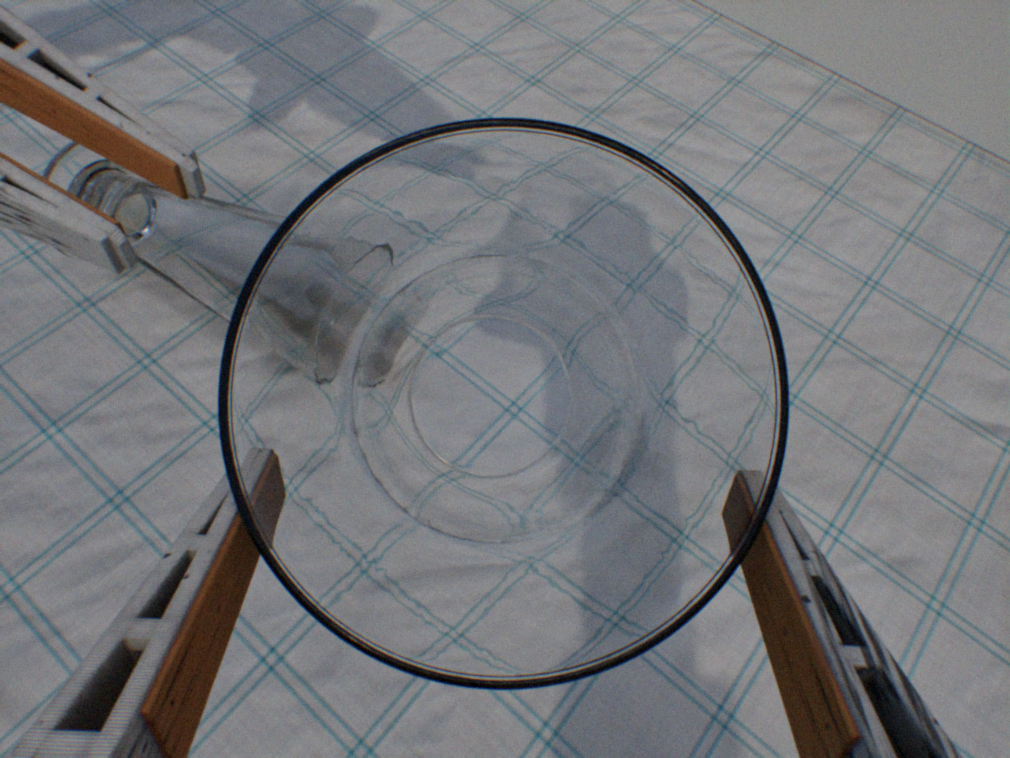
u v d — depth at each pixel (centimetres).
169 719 7.6
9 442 36.9
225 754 30.4
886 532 37.9
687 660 33.8
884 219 50.1
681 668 33.5
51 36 53.7
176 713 7.8
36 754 6.7
